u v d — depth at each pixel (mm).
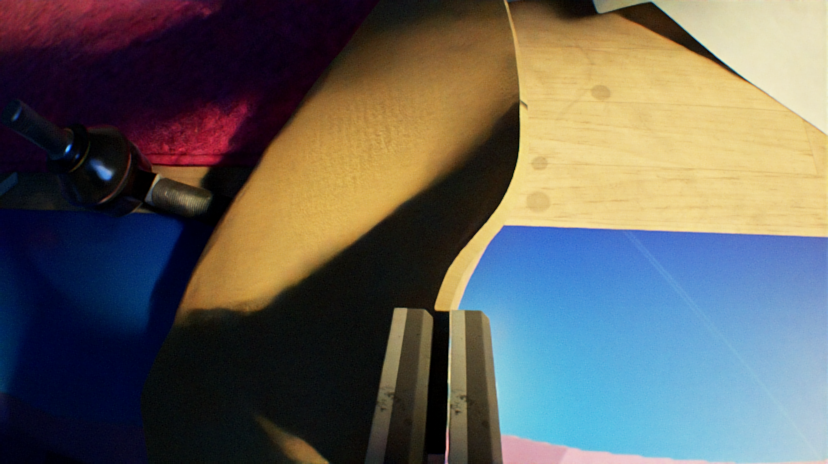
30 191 324
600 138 261
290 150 217
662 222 236
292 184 211
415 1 211
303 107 226
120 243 287
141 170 276
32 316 278
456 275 131
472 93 182
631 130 260
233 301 208
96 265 284
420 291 177
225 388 206
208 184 294
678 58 274
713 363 204
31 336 272
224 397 206
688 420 196
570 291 230
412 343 104
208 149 300
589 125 265
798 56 257
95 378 253
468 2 191
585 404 208
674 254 228
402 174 195
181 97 325
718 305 214
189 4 370
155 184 267
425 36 200
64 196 263
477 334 107
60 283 284
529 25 302
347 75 218
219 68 329
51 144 236
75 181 254
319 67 312
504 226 249
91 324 267
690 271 223
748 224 227
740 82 260
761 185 233
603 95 272
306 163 211
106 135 264
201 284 218
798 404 188
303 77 311
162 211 292
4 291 291
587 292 228
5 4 457
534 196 254
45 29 408
